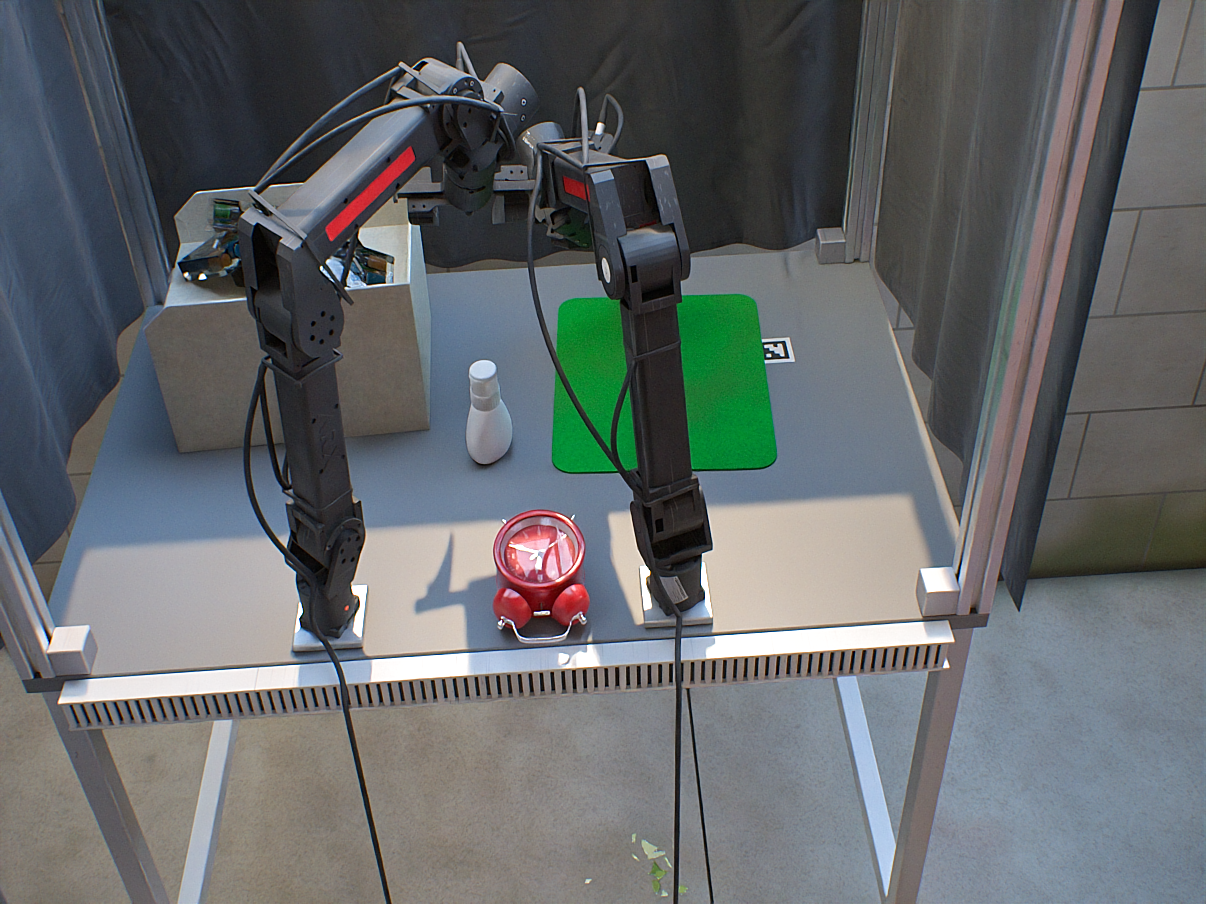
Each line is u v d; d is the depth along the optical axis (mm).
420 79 1295
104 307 1836
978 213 1498
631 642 1474
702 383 1787
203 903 1952
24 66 1576
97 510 1648
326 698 1463
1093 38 1083
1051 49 1114
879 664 1478
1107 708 2400
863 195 1927
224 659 1470
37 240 1624
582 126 1346
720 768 2333
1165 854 2186
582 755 2361
